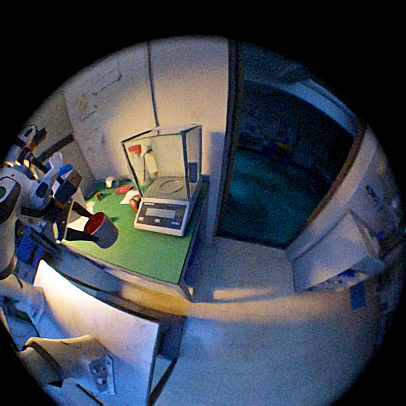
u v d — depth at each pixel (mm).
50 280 309
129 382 168
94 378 114
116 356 211
